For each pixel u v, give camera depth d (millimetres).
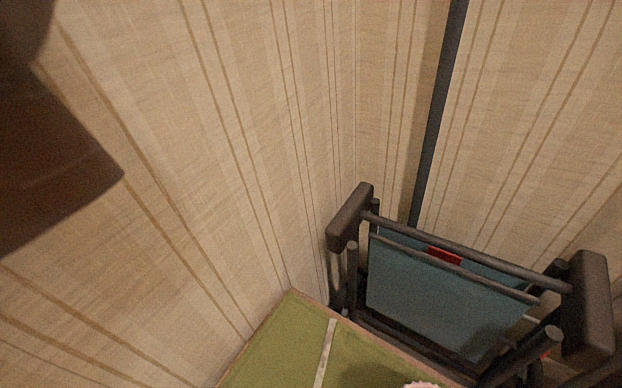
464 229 560
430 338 578
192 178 261
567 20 301
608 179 370
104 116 185
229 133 283
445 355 670
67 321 204
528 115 377
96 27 167
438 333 535
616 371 376
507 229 504
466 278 405
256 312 443
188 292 301
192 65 227
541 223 460
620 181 363
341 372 353
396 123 500
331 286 752
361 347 373
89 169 99
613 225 400
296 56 336
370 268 541
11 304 172
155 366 292
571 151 374
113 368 249
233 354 422
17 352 182
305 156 426
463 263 487
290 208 435
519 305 377
